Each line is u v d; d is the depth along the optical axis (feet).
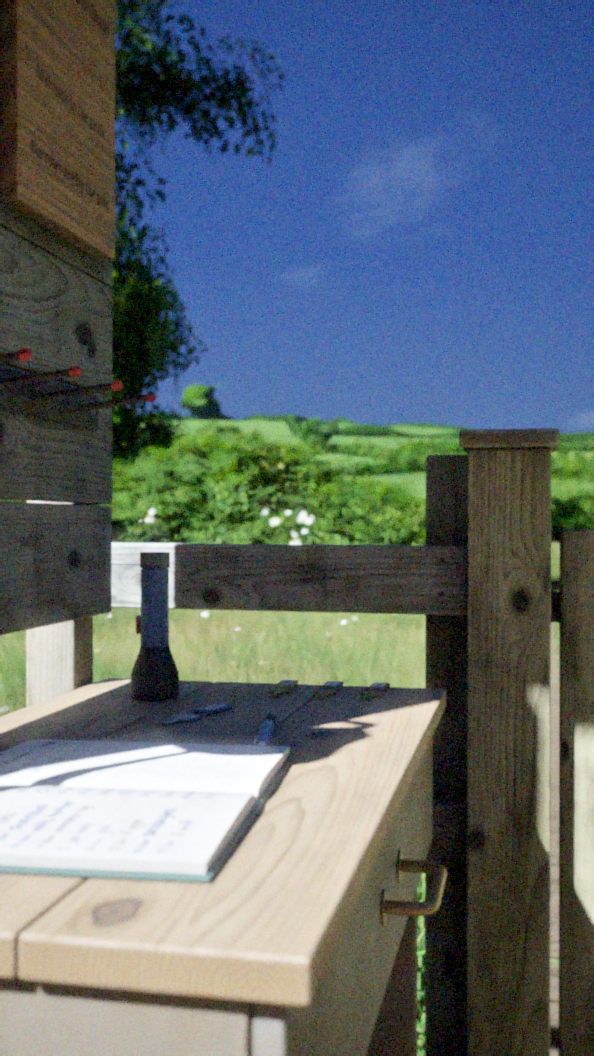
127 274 48.542
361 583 4.598
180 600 4.764
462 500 4.637
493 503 4.321
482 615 4.332
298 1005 1.533
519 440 4.267
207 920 1.675
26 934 1.621
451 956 4.655
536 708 4.290
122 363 50.294
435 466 4.661
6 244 3.396
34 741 2.895
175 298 49.759
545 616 4.281
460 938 4.646
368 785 2.541
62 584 3.814
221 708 3.526
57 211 3.582
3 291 3.377
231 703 3.699
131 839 1.990
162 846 1.951
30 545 3.568
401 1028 3.984
